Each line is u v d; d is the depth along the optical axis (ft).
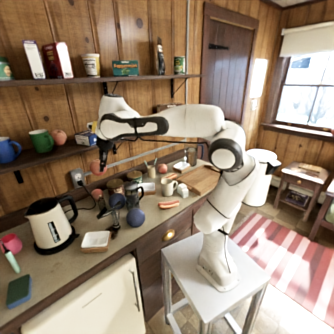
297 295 4.947
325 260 5.840
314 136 7.682
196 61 5.110
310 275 5.421
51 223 2.689
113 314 3.198
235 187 2.148
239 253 3.311
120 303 3.234
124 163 4.576
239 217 7.693
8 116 2.856
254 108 8.098
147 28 3.893
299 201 7.621
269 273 5.497
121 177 4.559
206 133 1.980
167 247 3.466
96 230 3.225
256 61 7.200
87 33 3.207
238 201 2.297
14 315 2.100
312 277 5.369
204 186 4.354
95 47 3.358
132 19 3.634
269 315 4.571
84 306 2.686
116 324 3.348
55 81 2.534
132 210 3.242
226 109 6.861
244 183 2.094
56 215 2.738
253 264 3.114
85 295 2.632
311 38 6.798
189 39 4.716
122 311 3.347
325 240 6.548
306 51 7.003
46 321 2.343
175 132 2.049
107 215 3.567
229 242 3.533
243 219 7.582
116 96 2.344
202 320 2.449
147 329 4.368
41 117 3.141
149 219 3.450
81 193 3.985
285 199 7.808
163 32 4.169
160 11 3.968
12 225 3.291
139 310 3.451
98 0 3.167
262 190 7.898
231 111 7.134
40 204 2.698
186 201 3.911
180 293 5.071
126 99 4.093
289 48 7.342
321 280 5.289
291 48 7.297
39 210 2.601
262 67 7.662
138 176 4.294
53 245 2.785
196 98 5.575
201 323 2.527
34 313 2.172
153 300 4.094
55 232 2.752
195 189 4.096
